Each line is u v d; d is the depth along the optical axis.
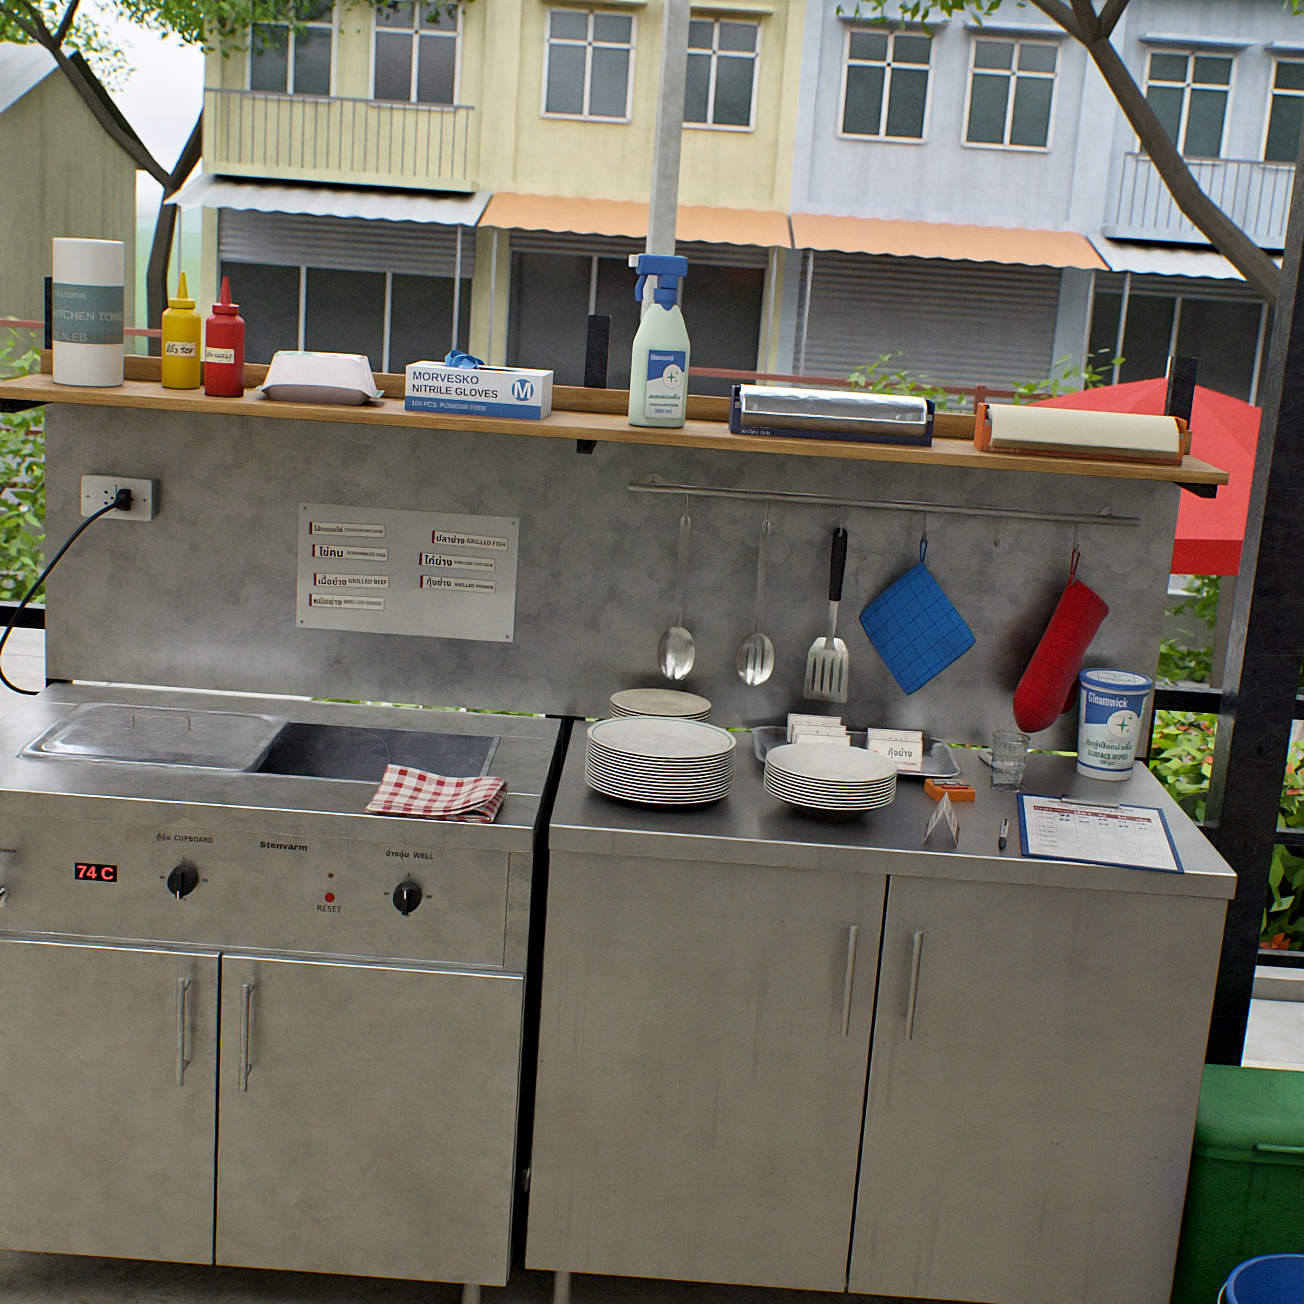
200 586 3.290
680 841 2.741
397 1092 2.817
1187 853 2.812
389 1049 2.802
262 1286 3.061
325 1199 2.859
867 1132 2.857
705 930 2.791
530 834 2.723
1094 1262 2.895
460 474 3.235
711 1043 2.831
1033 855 2.743
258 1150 2.844
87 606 3.302
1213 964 2.784
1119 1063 2.822
